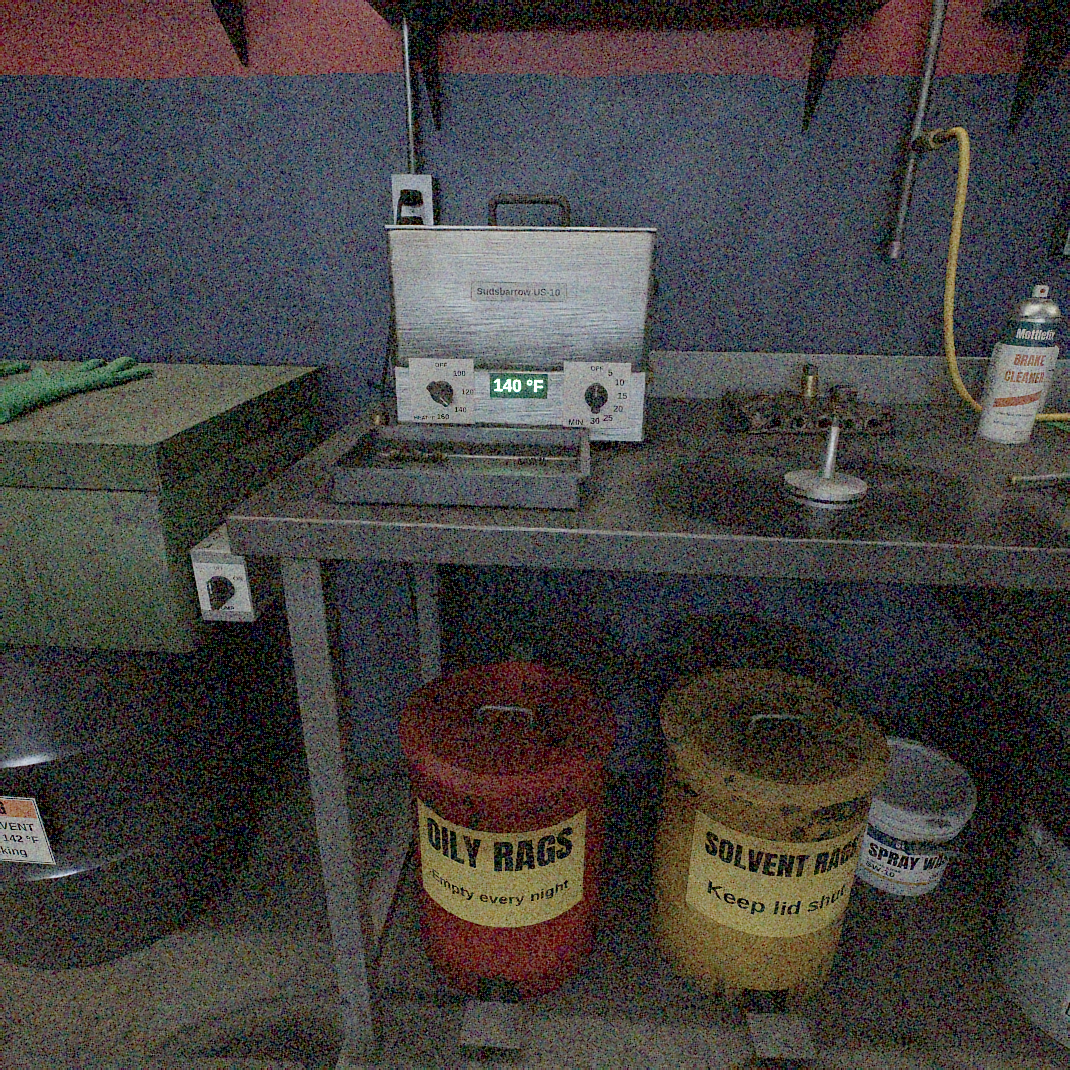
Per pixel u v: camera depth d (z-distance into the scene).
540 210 1.245
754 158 1.190
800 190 1.202
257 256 1.312
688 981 1.210
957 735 1.575
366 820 1.539
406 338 0.915
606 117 1.184
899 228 1.158
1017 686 0.971
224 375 1.214
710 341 1.305
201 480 0.922
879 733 1.134
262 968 1.227
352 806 0.913
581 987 1.202
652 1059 1.098
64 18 1.193
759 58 1.137
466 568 1.517
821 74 1.073
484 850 1.058
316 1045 1.112
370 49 1.175
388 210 1.265
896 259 1.230
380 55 1.177
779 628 1.511
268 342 1.370
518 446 0.900
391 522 0.713
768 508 0.758
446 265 0.878
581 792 1.071
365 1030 1.052
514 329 0.900
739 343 1.302
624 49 1.147
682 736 1.115
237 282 1.332
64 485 0.847
